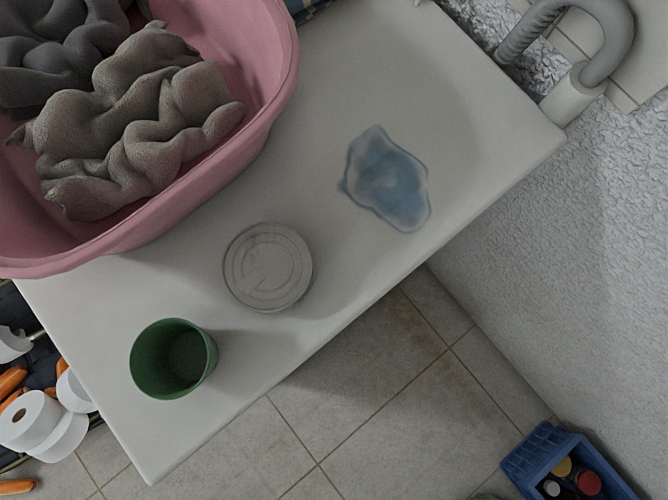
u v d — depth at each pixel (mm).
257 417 1184
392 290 1271
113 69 377
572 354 870
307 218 414
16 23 391
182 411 373
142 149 361
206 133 388
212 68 386
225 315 392
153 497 1134
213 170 289
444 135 437
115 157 364
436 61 456
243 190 419
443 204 420
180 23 456
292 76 300
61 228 398
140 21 455
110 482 1140
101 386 376
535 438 1167
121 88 380
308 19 461
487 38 506
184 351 381
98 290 395
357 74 451
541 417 1199
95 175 378
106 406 373
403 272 405
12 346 1070
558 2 363
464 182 426
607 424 954
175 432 369
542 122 443
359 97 445
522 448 1160
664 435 775
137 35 373
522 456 1137
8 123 426
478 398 1207
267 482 1148
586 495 1152
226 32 415
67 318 389
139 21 455
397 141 434
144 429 369
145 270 400
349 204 418
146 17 441
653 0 327
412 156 430
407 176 425
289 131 435
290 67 301
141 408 373
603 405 906
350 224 414
